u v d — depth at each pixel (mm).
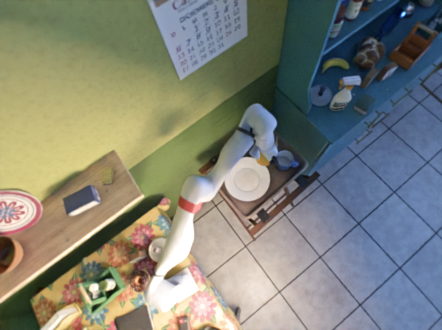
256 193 1221
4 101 551
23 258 814
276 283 1798
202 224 2005
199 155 1422
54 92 610
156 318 1137
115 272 1202
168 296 856
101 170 894
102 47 600
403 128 2089
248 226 1803
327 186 1996
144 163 1123
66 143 757
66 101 650
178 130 1093
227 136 1462
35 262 805
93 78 649
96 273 1237
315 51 925
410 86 1571
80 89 649
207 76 934
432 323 1597
